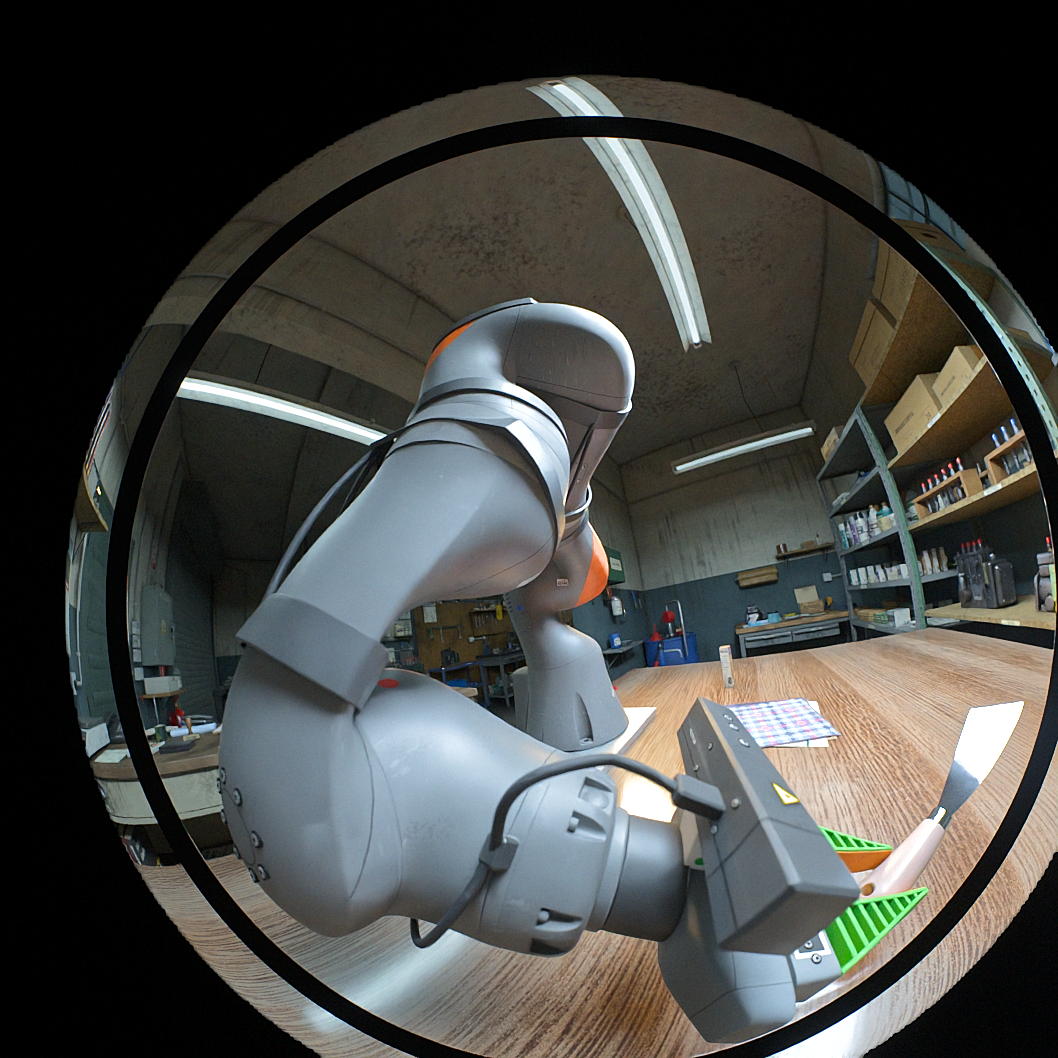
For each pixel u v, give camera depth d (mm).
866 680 465
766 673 746
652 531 3202
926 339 369
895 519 875
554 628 535
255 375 815
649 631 3204
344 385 1168
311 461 1659
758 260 861
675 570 3073
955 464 636
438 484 108
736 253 846
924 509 723
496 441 128
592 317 189
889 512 982
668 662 2510
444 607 4071
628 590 2827
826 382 1559
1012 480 224
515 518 131
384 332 791
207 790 245
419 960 97
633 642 2342
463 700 136
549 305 183
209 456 1062
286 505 2274
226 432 1014
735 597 2742
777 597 2519
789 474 2393
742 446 1827
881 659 545
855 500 1394
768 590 2565
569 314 182
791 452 2359
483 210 563
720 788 80
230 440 1104
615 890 78
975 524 611
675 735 492
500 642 4984
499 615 2909
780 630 2052
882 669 484
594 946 124
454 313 1125
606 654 2134
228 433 1036
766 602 2577
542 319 179
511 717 3568
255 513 2106
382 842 57
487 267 892
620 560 2276
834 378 1420
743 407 2365
